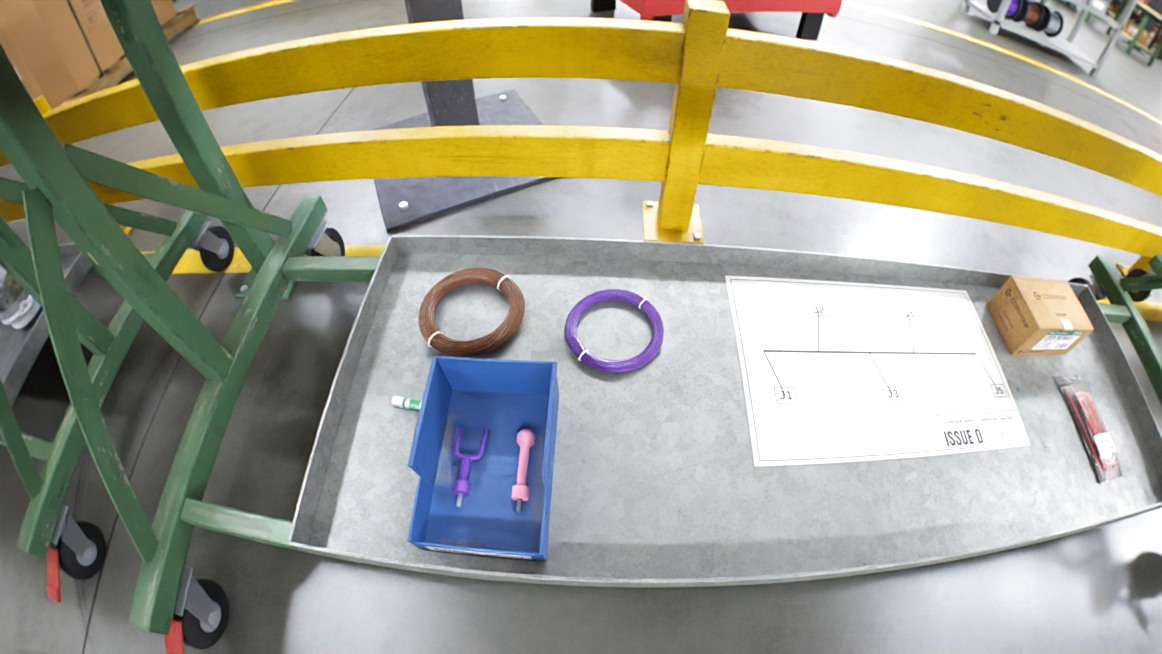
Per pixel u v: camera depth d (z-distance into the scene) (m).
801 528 0.477
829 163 0.812
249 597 0.522
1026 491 0.496
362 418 0.525
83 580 0.469
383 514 0.463
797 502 0.494
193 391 0.697
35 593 0.425
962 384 0.588
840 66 0.655
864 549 0.462
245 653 0.475
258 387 0.715
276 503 0.607
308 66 0.645
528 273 0.663
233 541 0.563
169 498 0.436
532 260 0.677
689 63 0.664
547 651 0.533
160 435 0.641
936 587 0.579
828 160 0.807
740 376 0.584
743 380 0.580
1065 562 0.582
